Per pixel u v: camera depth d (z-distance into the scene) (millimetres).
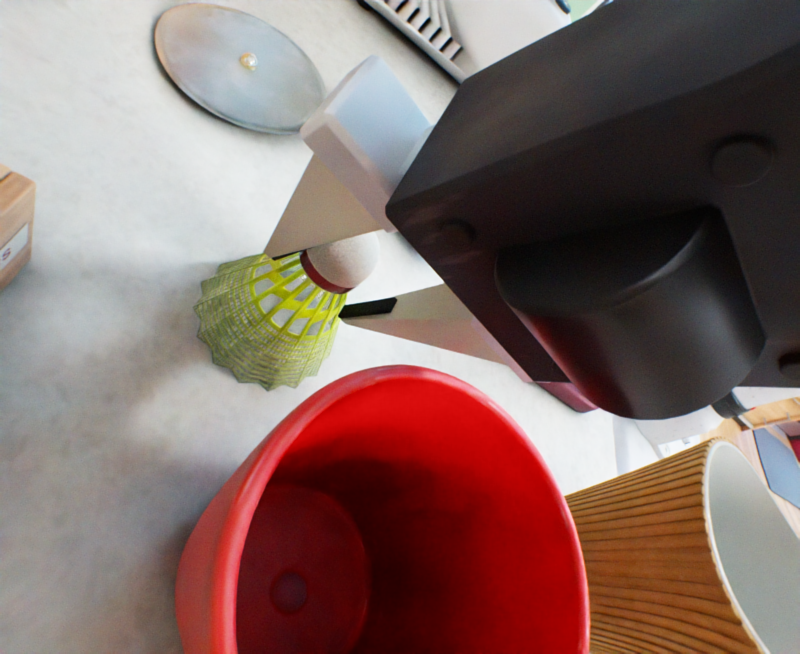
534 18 359
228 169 234
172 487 164
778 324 68
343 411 124
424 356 268
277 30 291
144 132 212
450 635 151
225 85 245
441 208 80
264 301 217
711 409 631
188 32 246
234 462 181
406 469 167
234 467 180
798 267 59
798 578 213
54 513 139
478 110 88
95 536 143
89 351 164
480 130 81
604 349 66
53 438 147
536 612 137
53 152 182
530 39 372
